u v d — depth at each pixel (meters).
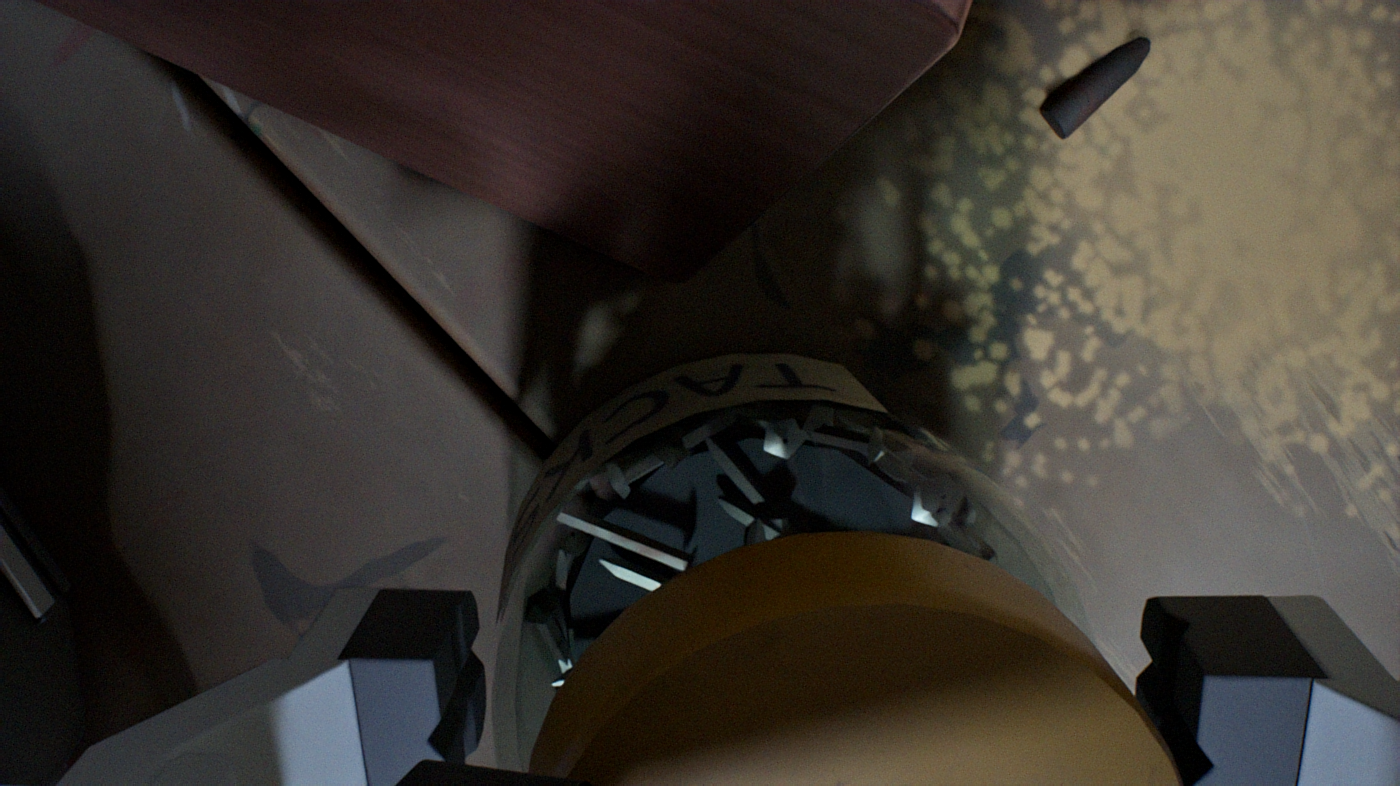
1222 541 0.175
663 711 0.100
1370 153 0.161
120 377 0.170
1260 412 0.170
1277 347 0.168
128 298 0.167
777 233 0.164
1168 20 0.156
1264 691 0.103
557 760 0.104
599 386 0.170
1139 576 0.177
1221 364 0.168
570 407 0.171
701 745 0.100
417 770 0.083
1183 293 0.166
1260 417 0.170
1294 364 0.168
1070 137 0.160
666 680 0.099
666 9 0.102
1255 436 0.171
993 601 0.100
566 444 0.159
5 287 0.167
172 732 0.104
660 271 0.159
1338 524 0.174
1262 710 0.103
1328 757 0.101
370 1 0.120
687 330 0.168
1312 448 0.171
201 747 0.104
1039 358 0.168
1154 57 0.157
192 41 0.145
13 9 0.157
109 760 0.101
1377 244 0.164
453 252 0.165
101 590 0.178
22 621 0.145
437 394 0.170
